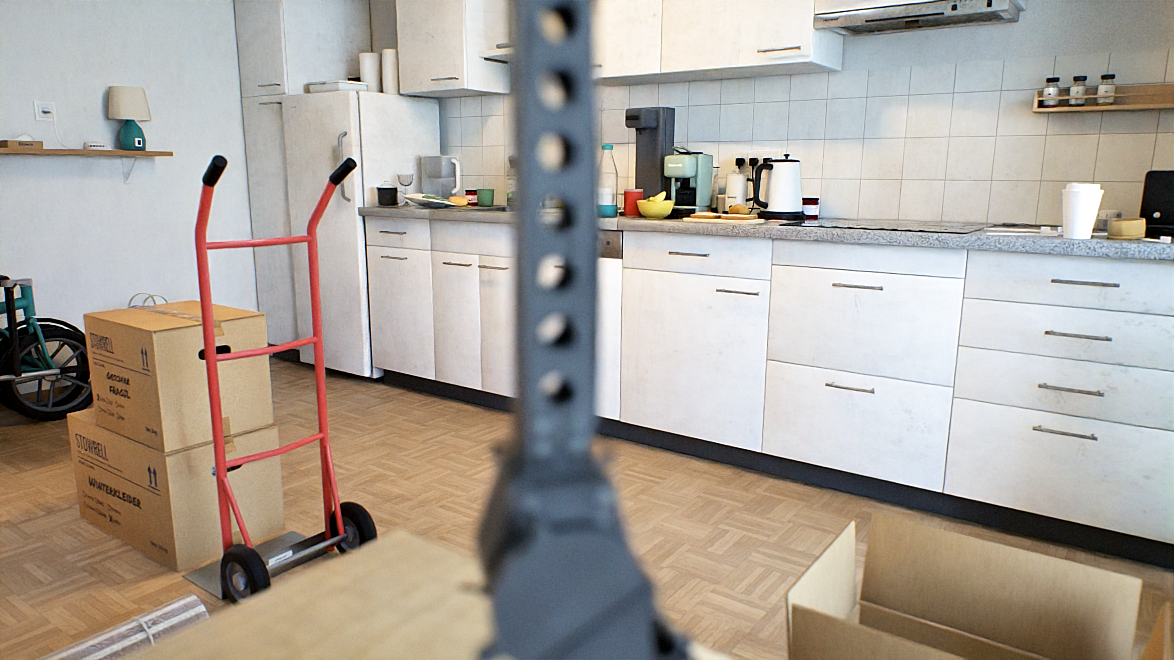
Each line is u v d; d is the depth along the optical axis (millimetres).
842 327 2558
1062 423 2232
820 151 3080
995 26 2673
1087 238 2152
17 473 2847
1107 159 2545
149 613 1737
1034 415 2271
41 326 3474
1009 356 2284
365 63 4103
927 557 1359
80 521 2462
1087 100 2539
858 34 2891
